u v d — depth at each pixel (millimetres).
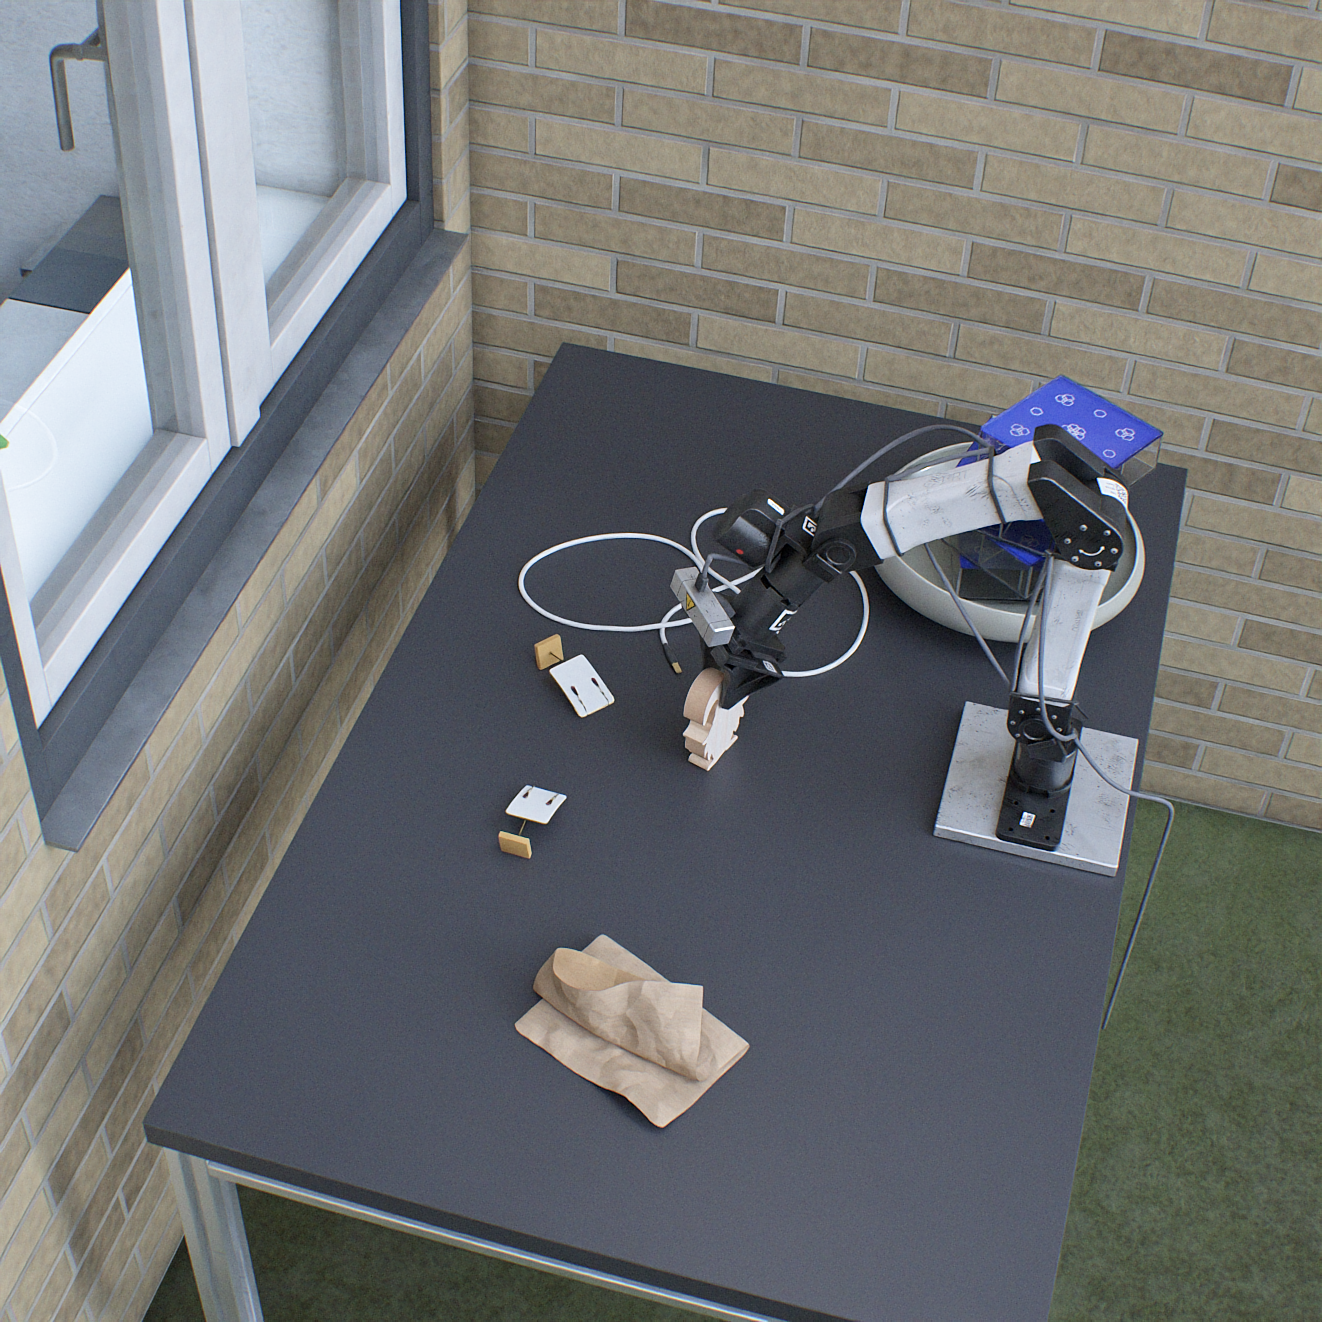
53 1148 2217
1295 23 2418
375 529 2850
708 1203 1945
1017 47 2546
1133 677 2473
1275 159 2543
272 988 2107
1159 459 2890
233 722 2484
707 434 2780
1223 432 2831
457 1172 1960
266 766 2630
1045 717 2140
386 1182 1949
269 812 2678
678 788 2323
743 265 2875
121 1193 2442
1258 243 2627
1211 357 2759
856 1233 1926
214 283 2231
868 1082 2049
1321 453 2806
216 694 2411
